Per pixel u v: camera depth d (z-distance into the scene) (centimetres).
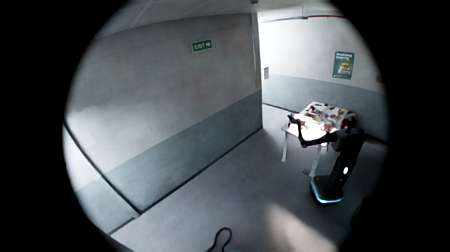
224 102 283.0
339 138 155.3
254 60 293.9
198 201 253.9
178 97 219.3
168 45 183.1
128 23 120.7
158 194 255.8
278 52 387.2
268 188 253.6
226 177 288.0
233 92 289.3
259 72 318.9
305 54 335.6
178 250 190.2
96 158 170.2
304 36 315.4
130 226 226.1
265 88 484.5
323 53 303.2
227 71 261.7
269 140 358.5
